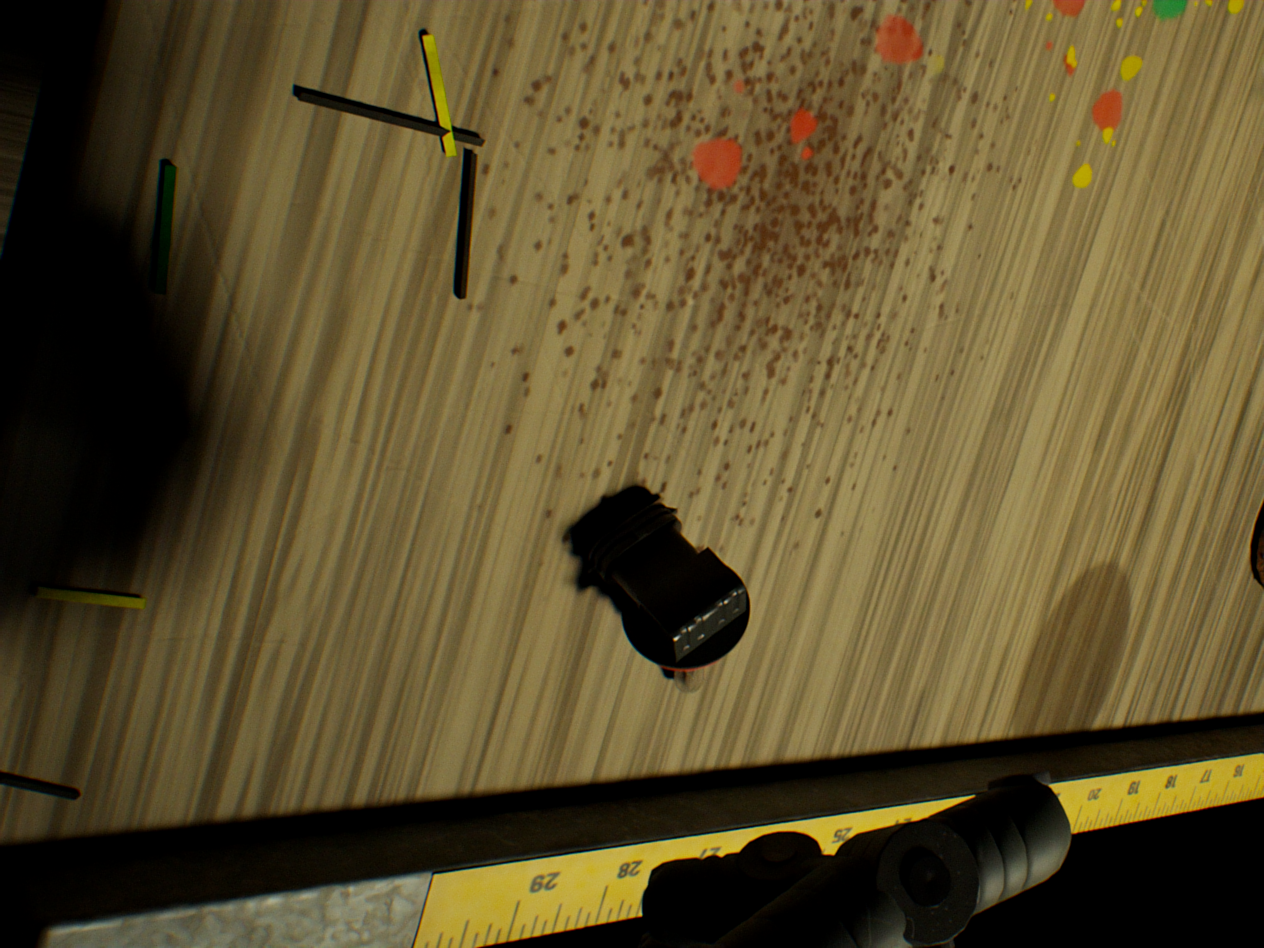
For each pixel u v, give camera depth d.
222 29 0.261
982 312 0.427
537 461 0.334
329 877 0.307
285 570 0.300
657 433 0.357
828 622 0.420
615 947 1.180
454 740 0.342
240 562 0.293
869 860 0.194
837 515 0.410
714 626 0.344
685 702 0.390
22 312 0.255
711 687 0.395
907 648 0.449
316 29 0.273
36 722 0.274
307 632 0.307
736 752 0.409
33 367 0.256
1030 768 0.493
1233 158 0.493
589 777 0.374
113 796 0.289
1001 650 0.483
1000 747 0.500
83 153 0.252
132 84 0.254
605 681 0.368
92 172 0.254
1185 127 0.469
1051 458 0.471
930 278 0.408
